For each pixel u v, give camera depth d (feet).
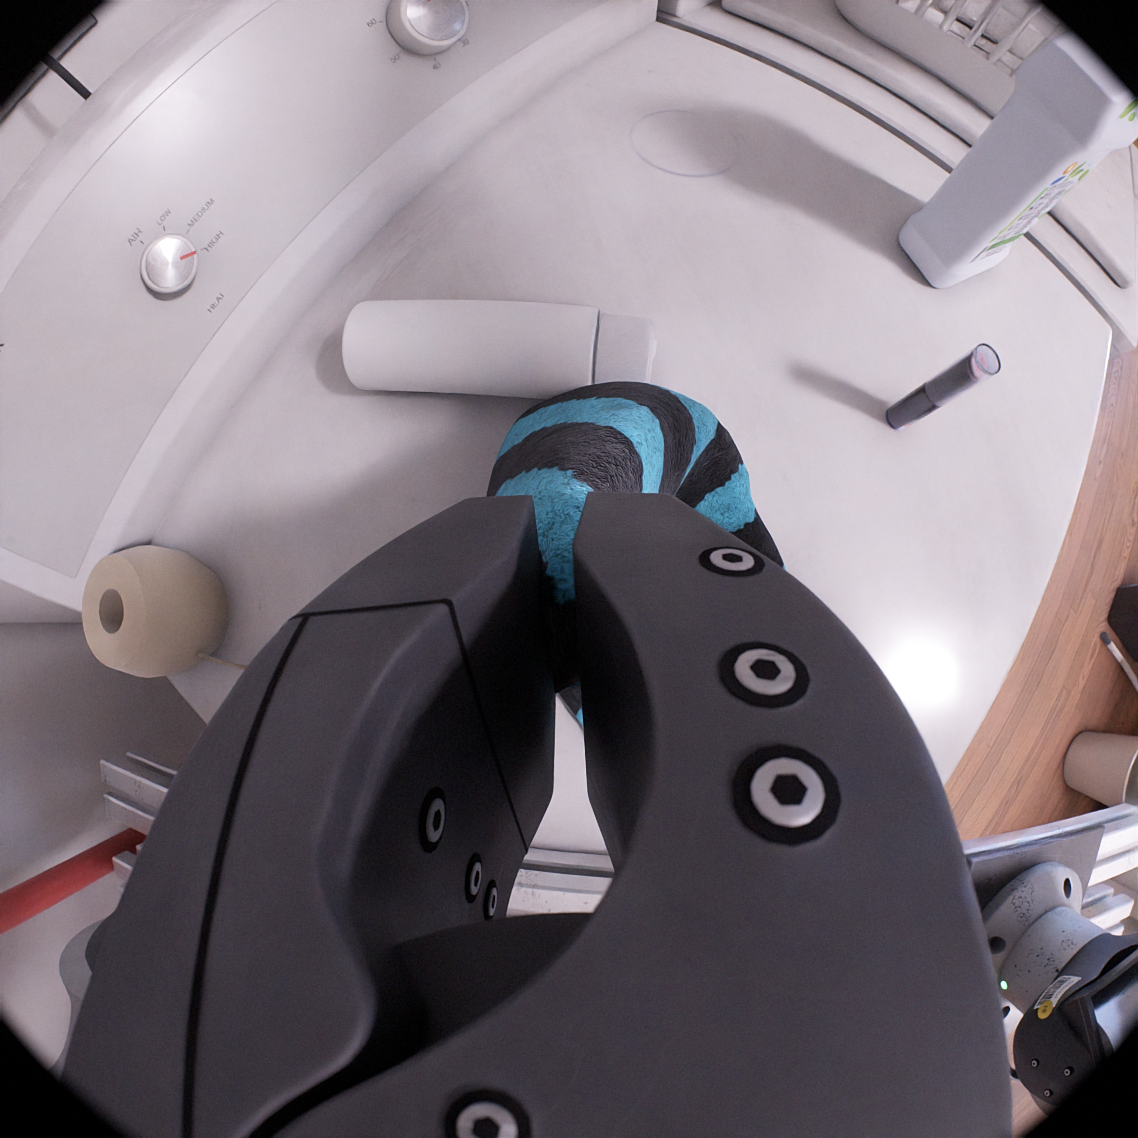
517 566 0.227
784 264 0.875
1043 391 0.829
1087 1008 0.277
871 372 0.849
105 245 0.527
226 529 0.877
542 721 0.305
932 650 0.800
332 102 0.653
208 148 0.560
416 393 0.881
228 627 0.861
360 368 0.756
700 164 0.905
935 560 0.814
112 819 0.972
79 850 0.799
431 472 0.866
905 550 0.818
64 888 0.594
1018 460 0.820
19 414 0.538
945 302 0.855
